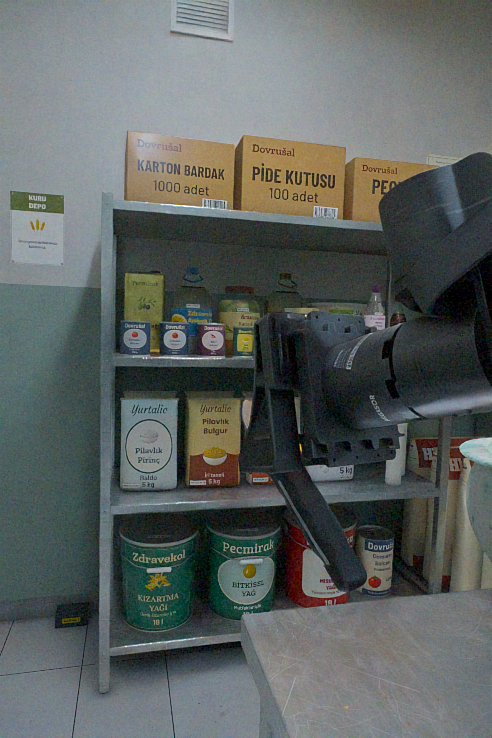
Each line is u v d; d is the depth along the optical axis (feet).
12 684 5.576
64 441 6.751
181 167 5.413
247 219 5.378
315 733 1.475
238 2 6.764
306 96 7.096
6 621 6.747
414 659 1.826
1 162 6.272
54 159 6.410
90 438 6.827
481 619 2.098
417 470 7.457
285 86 7.014
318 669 1.756
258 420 1.154
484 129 7.796
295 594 6.409
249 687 5.643
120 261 6.711
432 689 1.674
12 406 6.559
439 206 0.781
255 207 5.607
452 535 6.890
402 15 7.319
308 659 1.808
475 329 0.731
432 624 2.050
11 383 6.531
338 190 5.815
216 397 6.696
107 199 5.021
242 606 5.991
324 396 0.993
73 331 6.652
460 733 1.492
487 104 7.769
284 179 5.655
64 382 6.683
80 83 6.401
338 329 1.083
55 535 6.835
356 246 6.798
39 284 6.502
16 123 6.271
